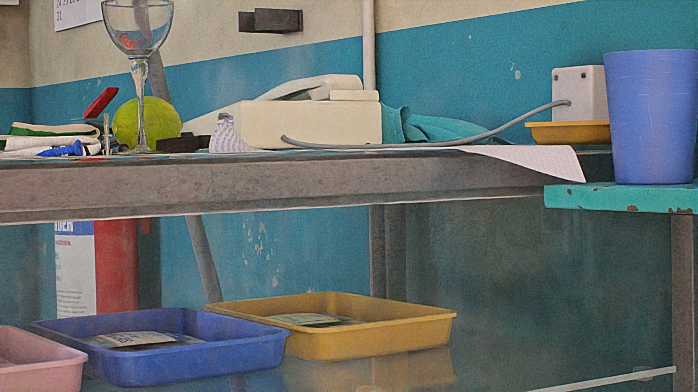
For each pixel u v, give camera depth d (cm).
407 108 120.8
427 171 91.5
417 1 148.6
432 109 147.0
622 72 89.7
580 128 106.1
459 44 142.1
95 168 76.8
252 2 183.6
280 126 114.5
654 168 89.3
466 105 141.4
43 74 263.3
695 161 108.1
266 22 168.5
